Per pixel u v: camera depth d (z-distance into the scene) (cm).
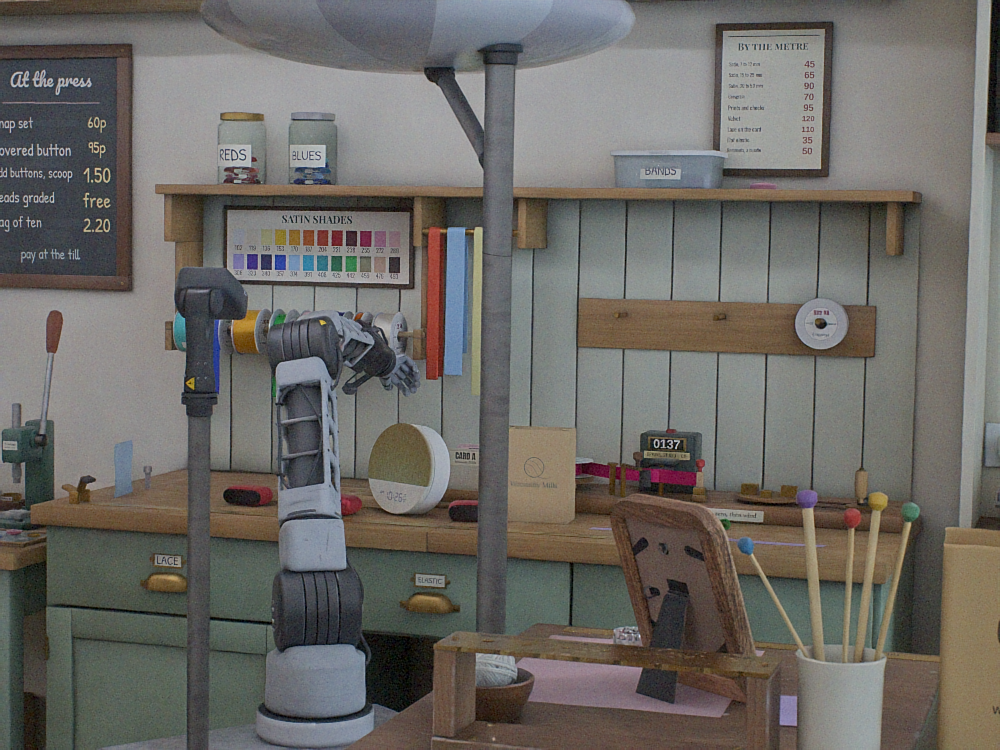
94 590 357.6
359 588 298.8
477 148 249.5
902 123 365.6
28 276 424.7
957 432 366.3
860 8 366.6
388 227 397.5
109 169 417.7
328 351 317.8
